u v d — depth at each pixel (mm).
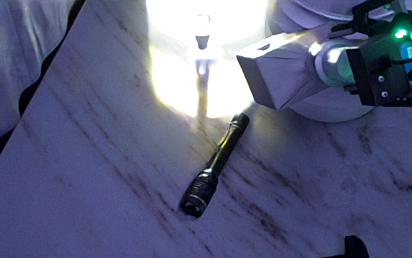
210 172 1139
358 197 1149
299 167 1180
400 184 1161
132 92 1264
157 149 1200
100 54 1311
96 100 1255
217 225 1125
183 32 1337
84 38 1331
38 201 1150
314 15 1062
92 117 1236
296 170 1177
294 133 1215
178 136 1214
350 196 1150
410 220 1127
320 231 1118
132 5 1375
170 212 1137
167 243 1109
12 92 1196
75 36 1334
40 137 1215
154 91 1265
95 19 1356
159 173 1176
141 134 1217
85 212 1139
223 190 1158
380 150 1196
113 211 1139
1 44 1147
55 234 1118
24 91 1758
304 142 1206
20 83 1252
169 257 1096
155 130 1221
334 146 1201
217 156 1160
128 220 1130
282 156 1191
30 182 1168
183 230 1120
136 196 1153
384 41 842
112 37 1332
